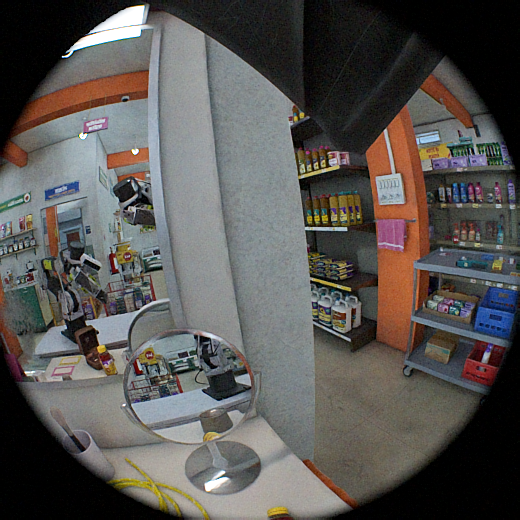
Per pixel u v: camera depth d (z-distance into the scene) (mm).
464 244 1675
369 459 846
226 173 370
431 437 792
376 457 841
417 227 1550
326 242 2738
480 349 1127
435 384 1222
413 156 1489
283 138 405
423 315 1370
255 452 302
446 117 4002
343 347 2129
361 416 1218
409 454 755
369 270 2207
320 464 916
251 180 388
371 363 1768
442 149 4520
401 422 1032
